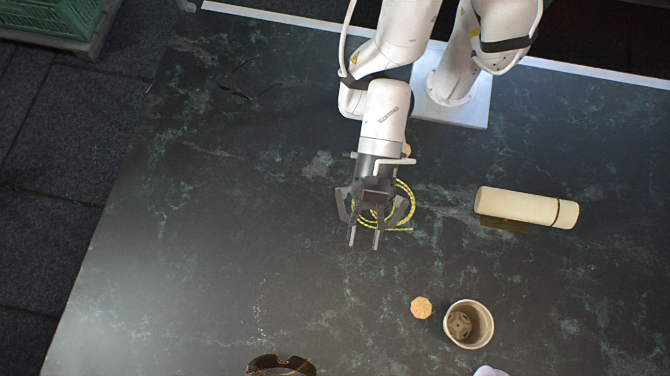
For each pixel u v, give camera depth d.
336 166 1.073
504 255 1.004
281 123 1.110
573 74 1.153
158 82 1.149
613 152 1.083
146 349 0.942
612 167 1.071
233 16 1.214
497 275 0.990
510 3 0.701
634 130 1.102
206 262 1.001
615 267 0.995
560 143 1.091
